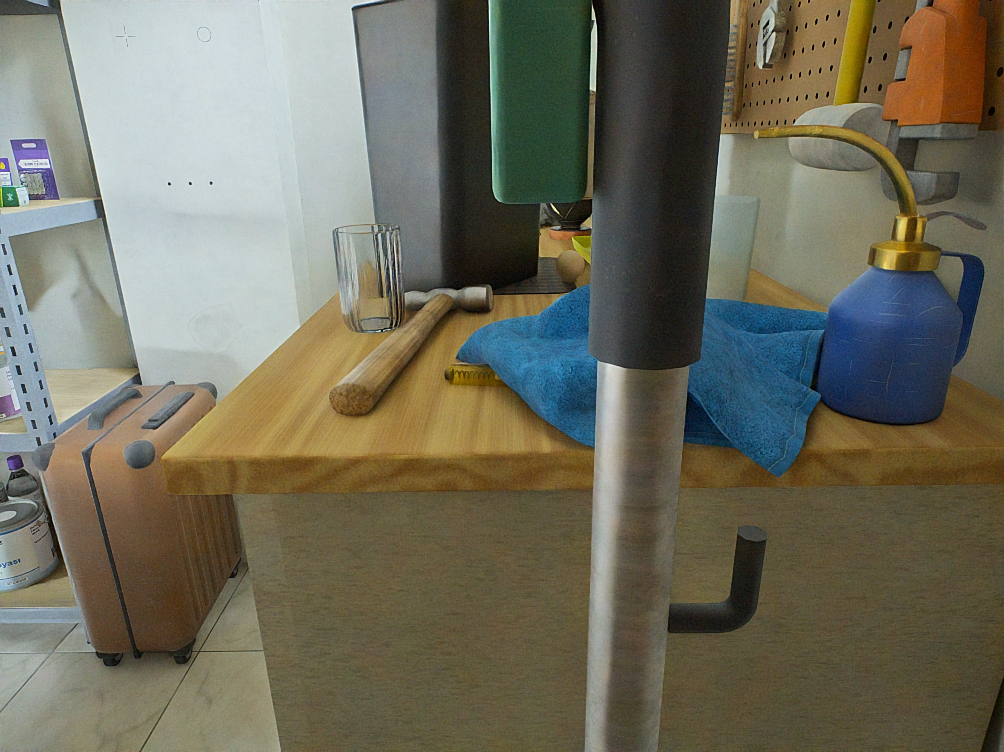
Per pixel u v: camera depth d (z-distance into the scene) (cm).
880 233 63.7
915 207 41.0
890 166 39.7
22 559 149.5
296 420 45.2
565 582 44.3
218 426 44.5
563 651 46.3
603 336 18.8
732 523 42.7
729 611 22.8
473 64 68.8
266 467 40.4
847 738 48.8
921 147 57.2
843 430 42.0
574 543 43.3
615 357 18.6
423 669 46.9
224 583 156.3
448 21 65.4
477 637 45.9
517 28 16.2
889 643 45.8
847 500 42.0
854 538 43.0
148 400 143.7
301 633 45.9
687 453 39.9
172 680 137.0
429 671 47.0
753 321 55.2
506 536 43.1
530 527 42.9
